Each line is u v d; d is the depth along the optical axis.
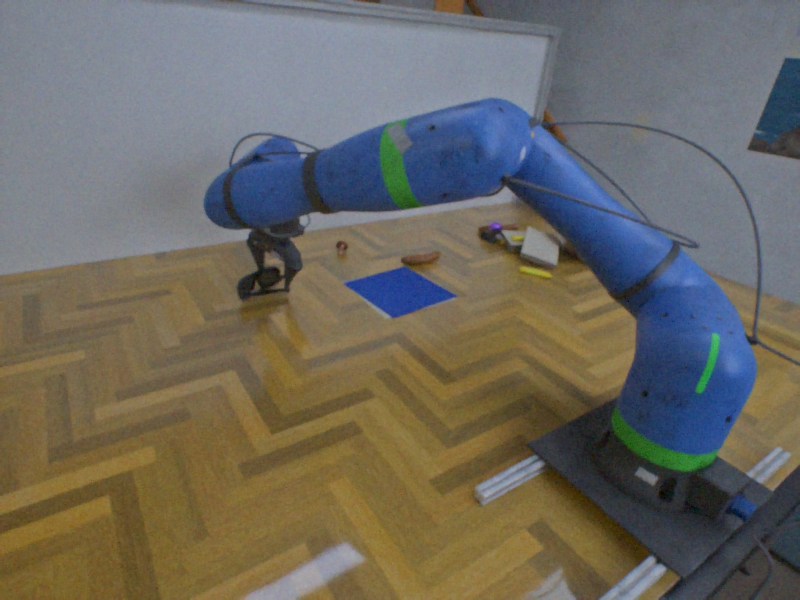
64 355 0.900
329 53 1.354
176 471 0.683
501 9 2.556
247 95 1.285
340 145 0.686
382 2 1.913
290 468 0.702
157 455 0.706
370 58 1.427
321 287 1.219
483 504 0.664
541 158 0.733
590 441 0.757
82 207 1.190
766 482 0.742
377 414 0.817
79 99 1.093
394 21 1.417
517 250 1.528
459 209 1.897
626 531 0.622
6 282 1.130
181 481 0.668
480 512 0.658
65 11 1.015
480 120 0.580
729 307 0.655
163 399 0.813
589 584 0.578
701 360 0.560
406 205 0.670
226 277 1.232
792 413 0.898
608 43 2.128
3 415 0.755
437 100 1.620
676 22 1.890
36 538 0.581
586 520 0.658
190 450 0.719
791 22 1.608
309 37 1.306
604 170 2.276
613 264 0.741
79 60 1.063
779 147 1.707
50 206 1.152
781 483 0.746
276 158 0.875
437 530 0.628
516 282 1.328
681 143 1.972
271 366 0.914
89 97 1.101
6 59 0.998
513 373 0.949
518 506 0.671
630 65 2.071
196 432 0.752
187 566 0.564
